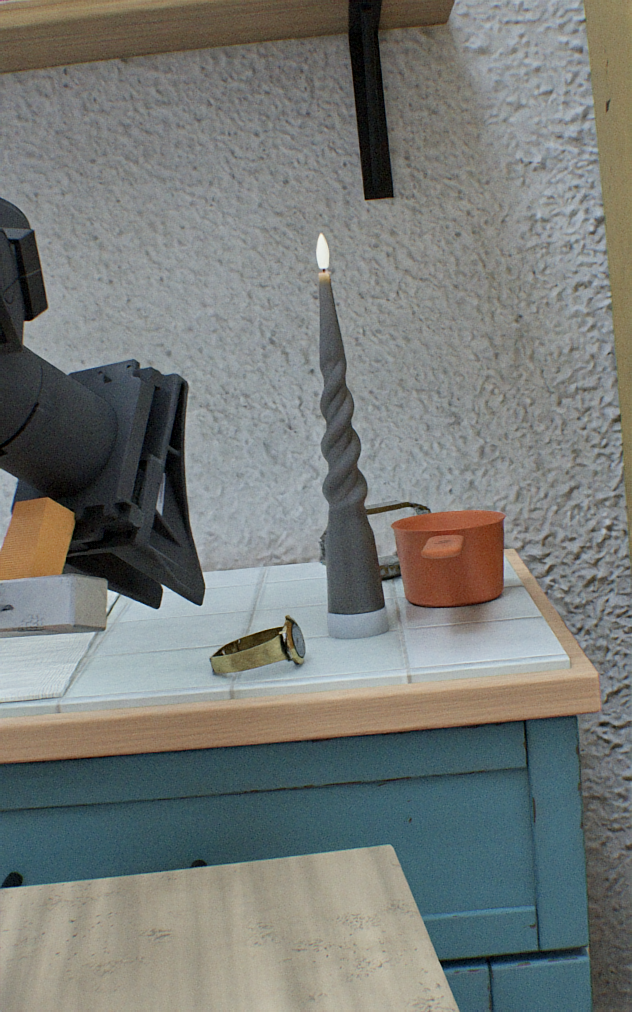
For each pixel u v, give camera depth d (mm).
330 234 1180
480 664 816
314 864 630
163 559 757
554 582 1219
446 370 1194
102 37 1063
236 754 822
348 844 832
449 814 828
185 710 807
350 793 828
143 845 836
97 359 1201
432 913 838
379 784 826
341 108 1164
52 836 837
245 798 830
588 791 1247
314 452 1208
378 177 1152
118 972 539
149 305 1193
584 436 1200
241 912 586
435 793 826
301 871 623
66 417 695
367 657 859
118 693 831
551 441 1201
